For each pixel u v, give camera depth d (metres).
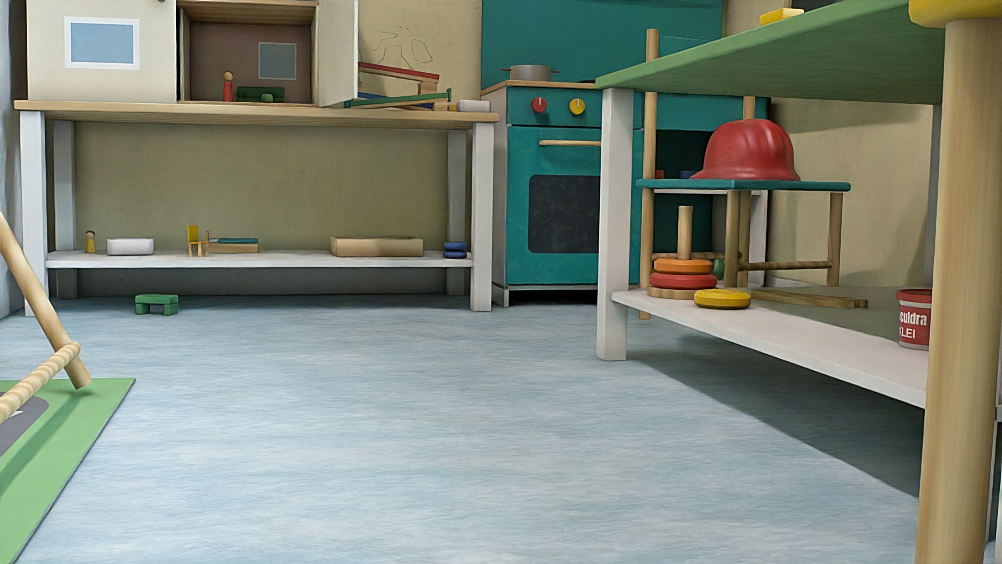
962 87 0.338
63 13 2.031
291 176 2.492
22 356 1.575
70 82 2.047
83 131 2.373
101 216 2.401
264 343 1.749
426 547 0.779
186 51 2.274
